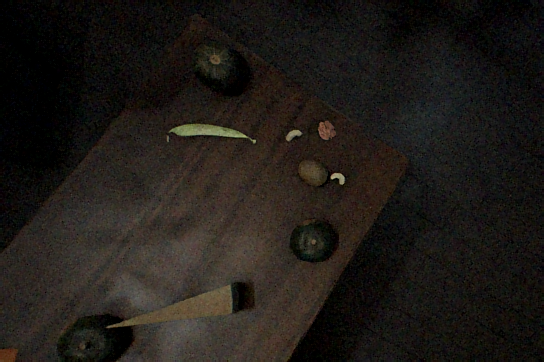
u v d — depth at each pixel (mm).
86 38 1604
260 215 801
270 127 814
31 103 1448
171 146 777
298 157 821
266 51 1727
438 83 1873
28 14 1576
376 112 1807
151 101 775
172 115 781
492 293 1870
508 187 1915
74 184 745
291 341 799
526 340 1890
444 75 1881
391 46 1837
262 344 789
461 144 1879
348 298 1737
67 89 1582
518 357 1878
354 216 837
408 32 1856
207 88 795
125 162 761
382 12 1837
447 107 1875
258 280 793
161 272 762
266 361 789
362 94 1798
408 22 1859
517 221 1915
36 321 724
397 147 1817
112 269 748
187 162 781
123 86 1616
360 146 848
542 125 1967
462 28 1910
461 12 1913
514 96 1946
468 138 1888
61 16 1594
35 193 1544
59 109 1573
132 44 1631
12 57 1347
